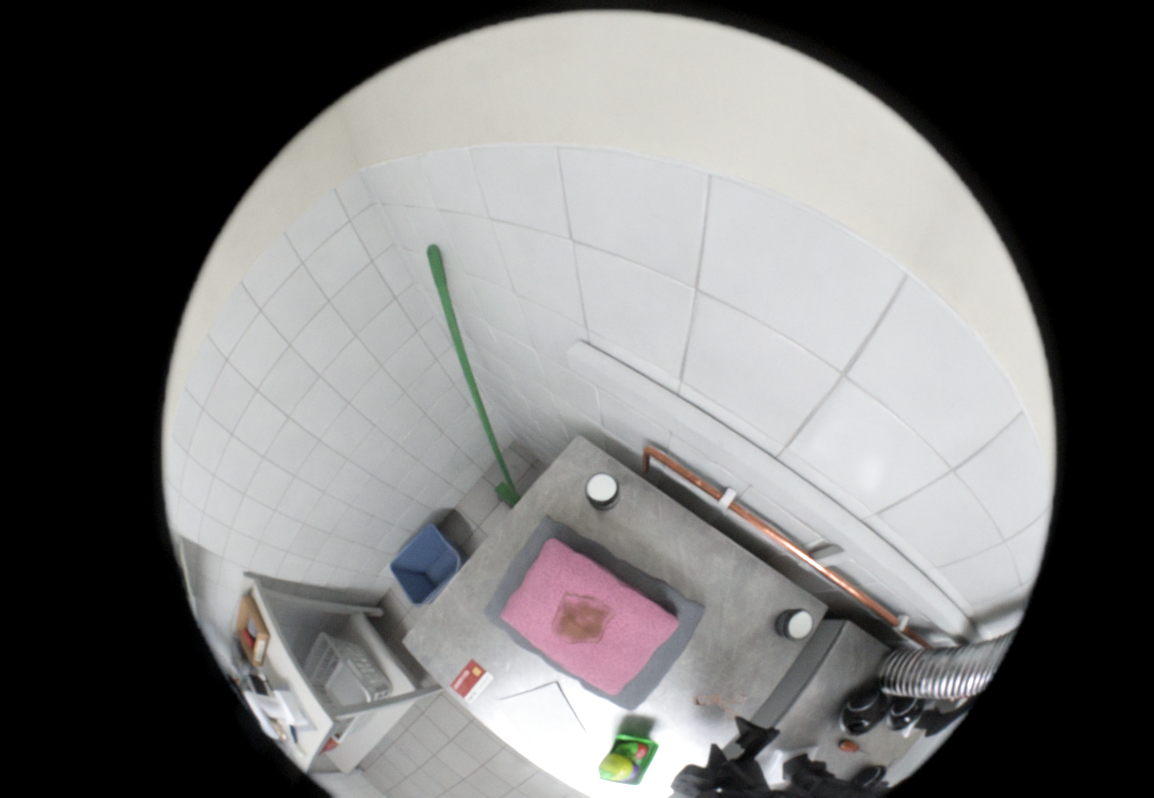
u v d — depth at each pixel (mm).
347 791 540
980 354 124
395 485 1228
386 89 162
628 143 203
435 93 191
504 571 602
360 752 879
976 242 69
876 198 120
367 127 276
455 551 1324
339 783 567
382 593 1473
